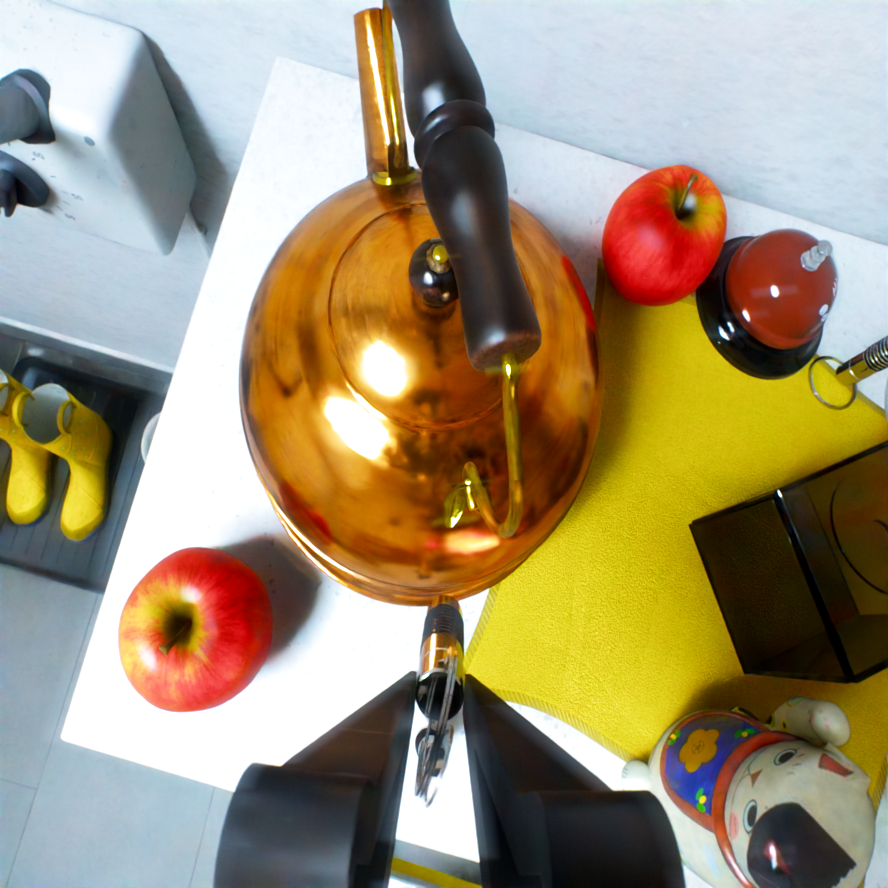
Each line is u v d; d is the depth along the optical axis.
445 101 0.155
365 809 0.092
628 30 0.342
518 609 0.322
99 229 0.523
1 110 0.372
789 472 0.355
